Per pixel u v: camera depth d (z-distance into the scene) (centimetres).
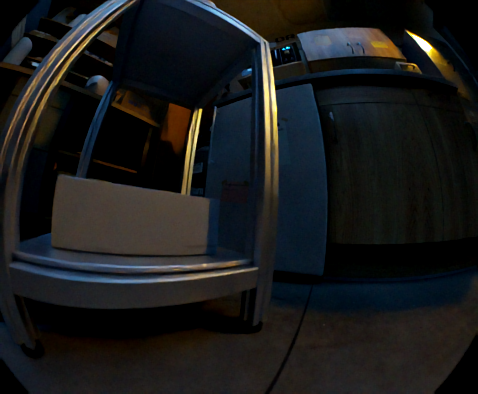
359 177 47.4
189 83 54.4
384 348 11.8
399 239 36.3
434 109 24.9
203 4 20.9
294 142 58.6
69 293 9.6
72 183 15.4
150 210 22.5
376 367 8.8
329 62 81.2
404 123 36.3
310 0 76.0
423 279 28.9
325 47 78.5
